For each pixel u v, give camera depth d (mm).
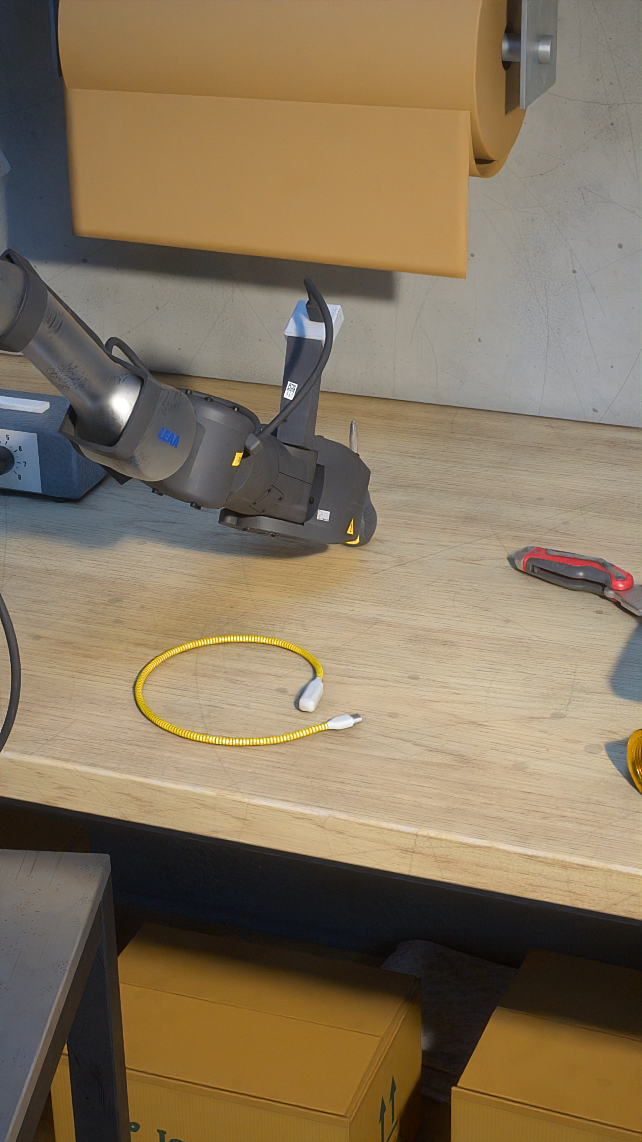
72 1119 2036
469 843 1432
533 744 1540
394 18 1758
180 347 2218
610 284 2021
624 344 2041
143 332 2226
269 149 1847
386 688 1619
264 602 1754
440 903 2443
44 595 1774
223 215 1889
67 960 1436
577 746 1536
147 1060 1991
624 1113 1820
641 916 1406
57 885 1516
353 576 1794
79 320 1448
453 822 1449
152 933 2171
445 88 1760
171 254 2176
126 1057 1996
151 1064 1986
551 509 1908
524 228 2029
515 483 1962
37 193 2202
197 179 1884
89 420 1452
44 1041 1364
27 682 1640
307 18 1783
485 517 1896
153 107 1870
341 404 2149
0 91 2168
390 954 2501
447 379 2124
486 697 1603
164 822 1519
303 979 2095
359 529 1746
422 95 1771
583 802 1468
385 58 1767
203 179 1882
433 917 2455
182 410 1475
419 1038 2125
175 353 2223
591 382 2070
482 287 2069
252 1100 1947
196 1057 1991
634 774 1476
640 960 2378
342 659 1662
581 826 1441
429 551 1835
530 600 1747
